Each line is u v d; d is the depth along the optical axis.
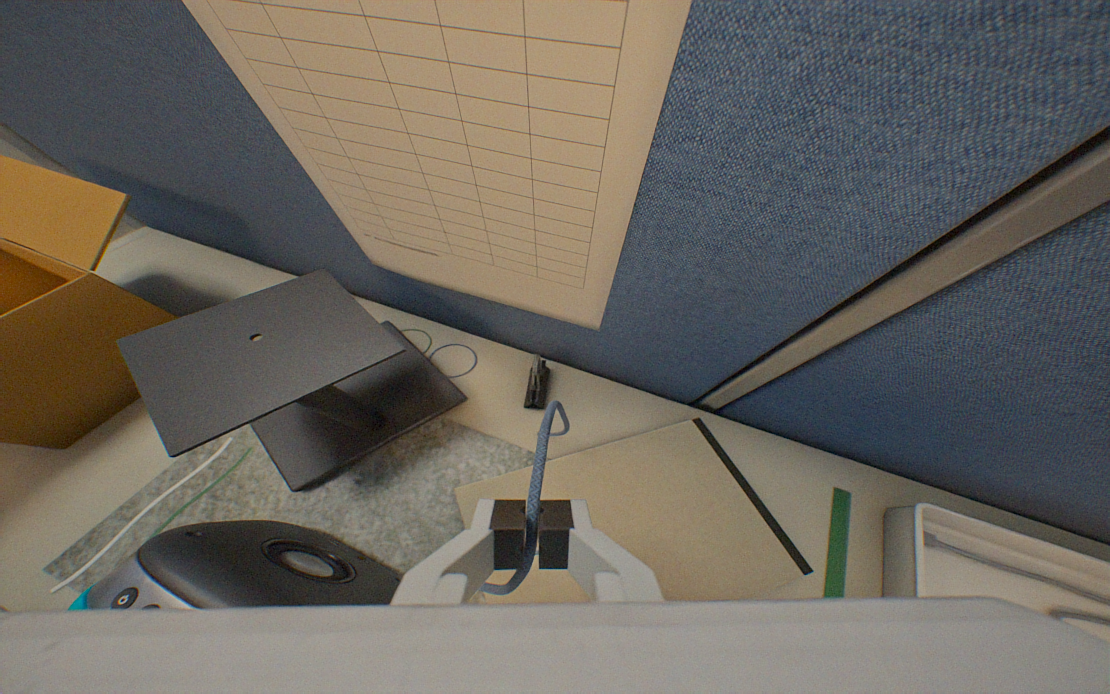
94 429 0.300
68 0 0.177
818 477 0.295
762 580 0.245
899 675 0.055
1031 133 0.096
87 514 0.263
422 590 0.077
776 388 0.257
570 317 0.274
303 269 0.400
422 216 0.226
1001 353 0.161
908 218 0.125
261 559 0.175
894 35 0.089
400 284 0.338
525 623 0.063
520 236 0.208
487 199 0.191
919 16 0.085
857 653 0.059
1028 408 0.184
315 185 0.242
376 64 0.146
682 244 0.172
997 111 0.094
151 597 0.142
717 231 0.158
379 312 0.384
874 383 0.212
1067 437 0.193
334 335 0.215
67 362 0.264
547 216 0.186
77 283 0.248
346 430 0.293
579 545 0.096
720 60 0.106
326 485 0.279
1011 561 0.262
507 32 0.118
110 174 0.360
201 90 0.200
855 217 0.131
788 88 0.106
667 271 0.192
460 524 0.266
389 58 0.142
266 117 0.200
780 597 0.246
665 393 0.337
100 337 0.274
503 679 0.054
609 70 0.117
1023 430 0.201
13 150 1.213
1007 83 0.089
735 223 0.152
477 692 0.052
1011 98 0.091
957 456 0.249
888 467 0.304
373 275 0.343
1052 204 0.106
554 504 0.111
